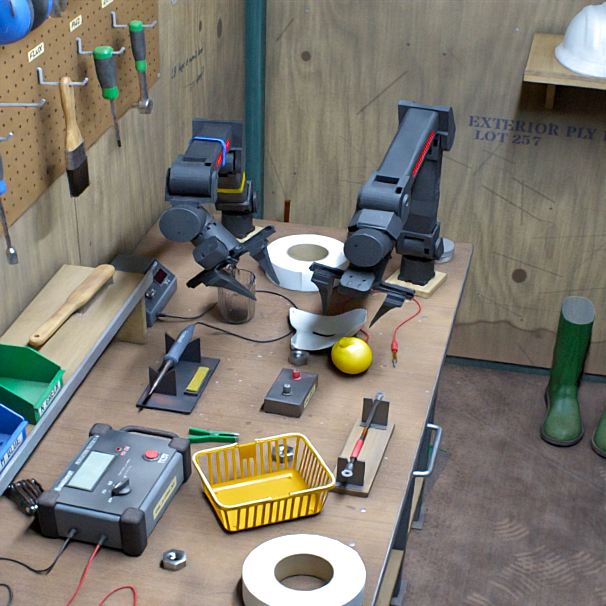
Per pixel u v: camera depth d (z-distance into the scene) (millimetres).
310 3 2961
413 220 2206
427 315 2248
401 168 1930
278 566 1608
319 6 2961
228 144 2076
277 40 3043
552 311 3370
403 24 2944
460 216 3247
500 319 3425
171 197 1906
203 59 2688
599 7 2671
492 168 3137
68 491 1676
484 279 3354
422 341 2171
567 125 3015
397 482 1826
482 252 3301
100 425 1807
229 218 2436
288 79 3105
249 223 2455
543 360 3481
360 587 1560
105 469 1717
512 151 3094
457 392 3446
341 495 1797
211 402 1996
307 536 1646
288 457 1858
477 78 2990
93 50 1915
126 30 2127
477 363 3554
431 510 2998
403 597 2730
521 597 2733
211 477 1789
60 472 1828
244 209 2416
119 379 2048
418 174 2136
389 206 1888
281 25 3015
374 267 1944
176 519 1742
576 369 3258
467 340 3495
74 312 1949
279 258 2325
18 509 1750
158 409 1976
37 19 1560
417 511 2929
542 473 3132
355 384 2050
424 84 3032
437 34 2941
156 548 1687
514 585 2767
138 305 2089
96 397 2001
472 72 2983
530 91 2980
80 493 1673
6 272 1870
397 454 1886
